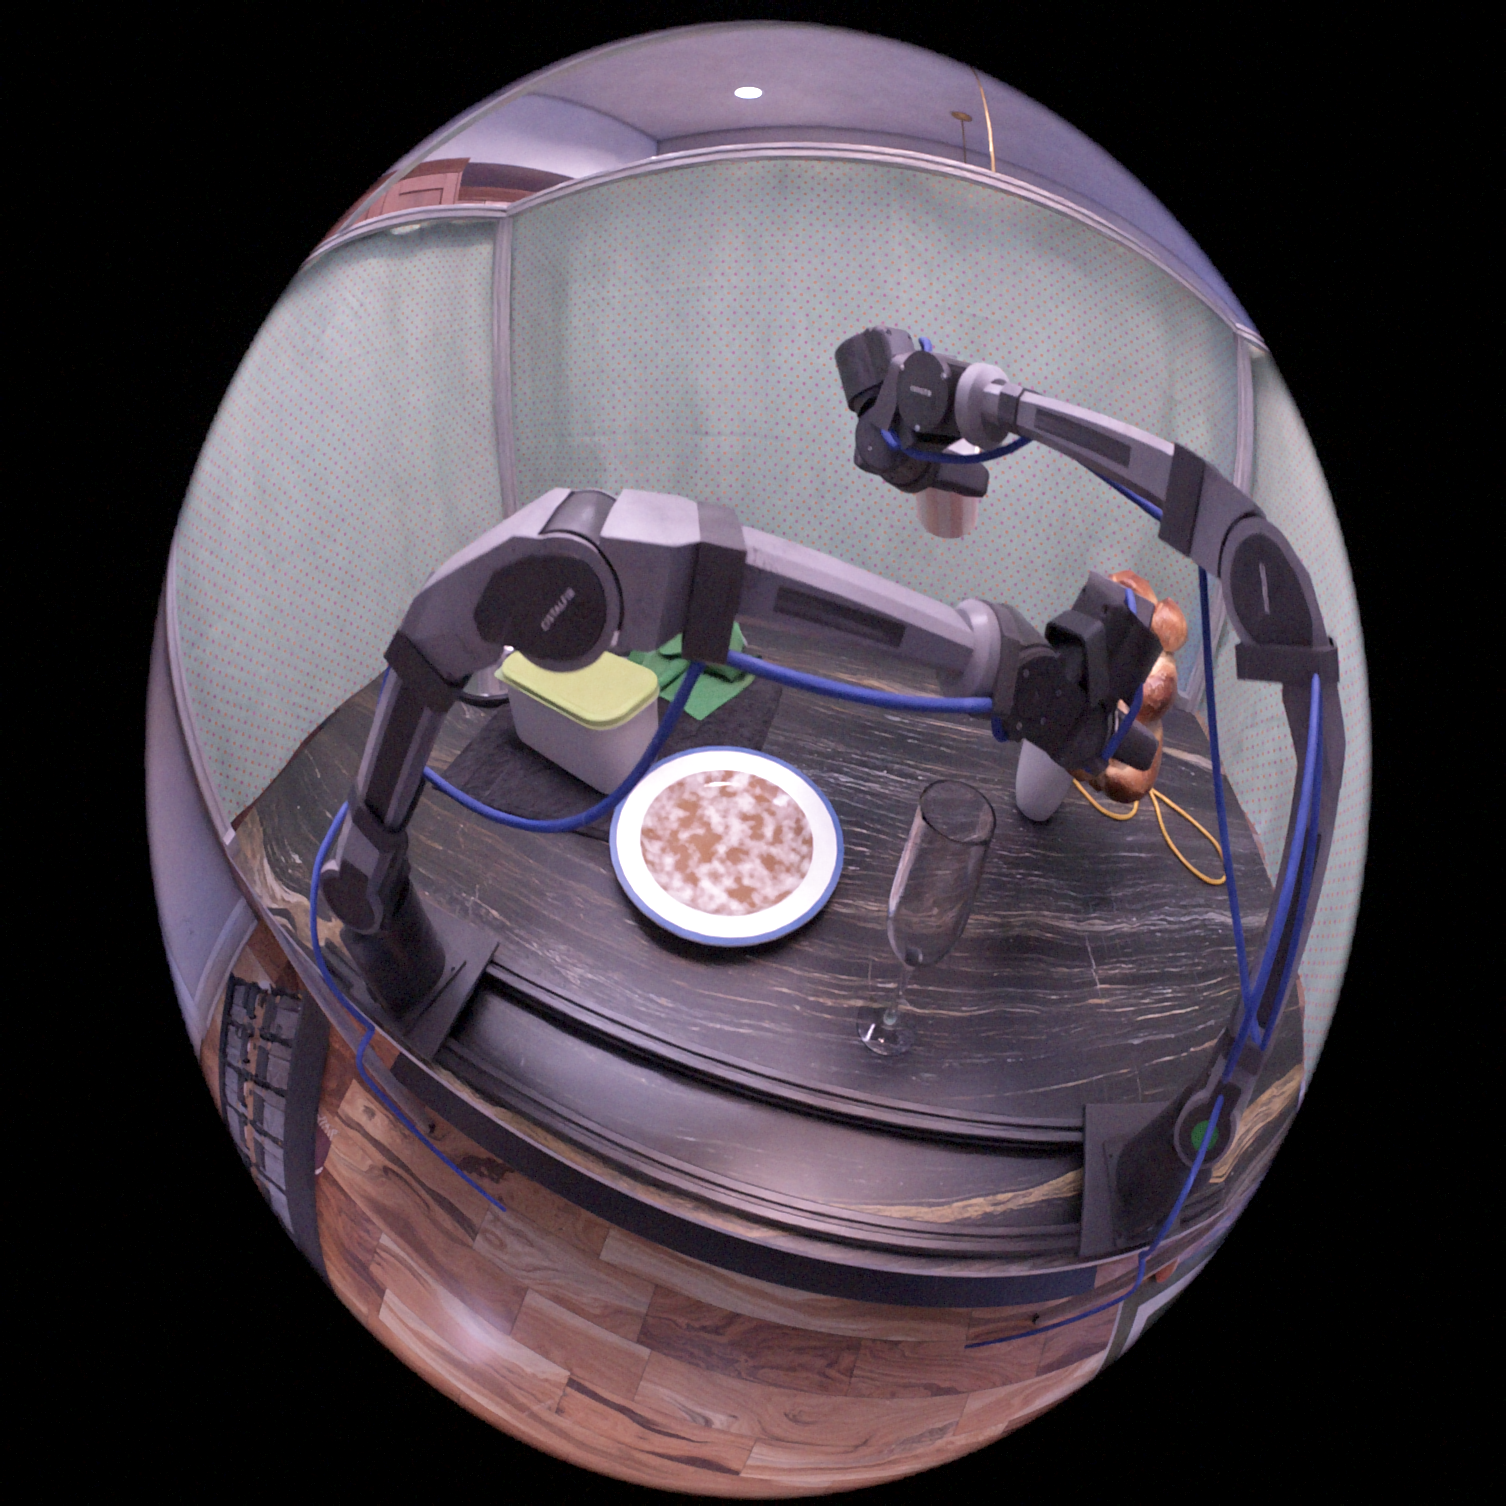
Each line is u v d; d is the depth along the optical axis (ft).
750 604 0.846
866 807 2.129
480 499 3.473
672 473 3.459
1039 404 0.850
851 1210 1.018
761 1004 1.504
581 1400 1.923
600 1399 1.975
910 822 2.074
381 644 2.775
